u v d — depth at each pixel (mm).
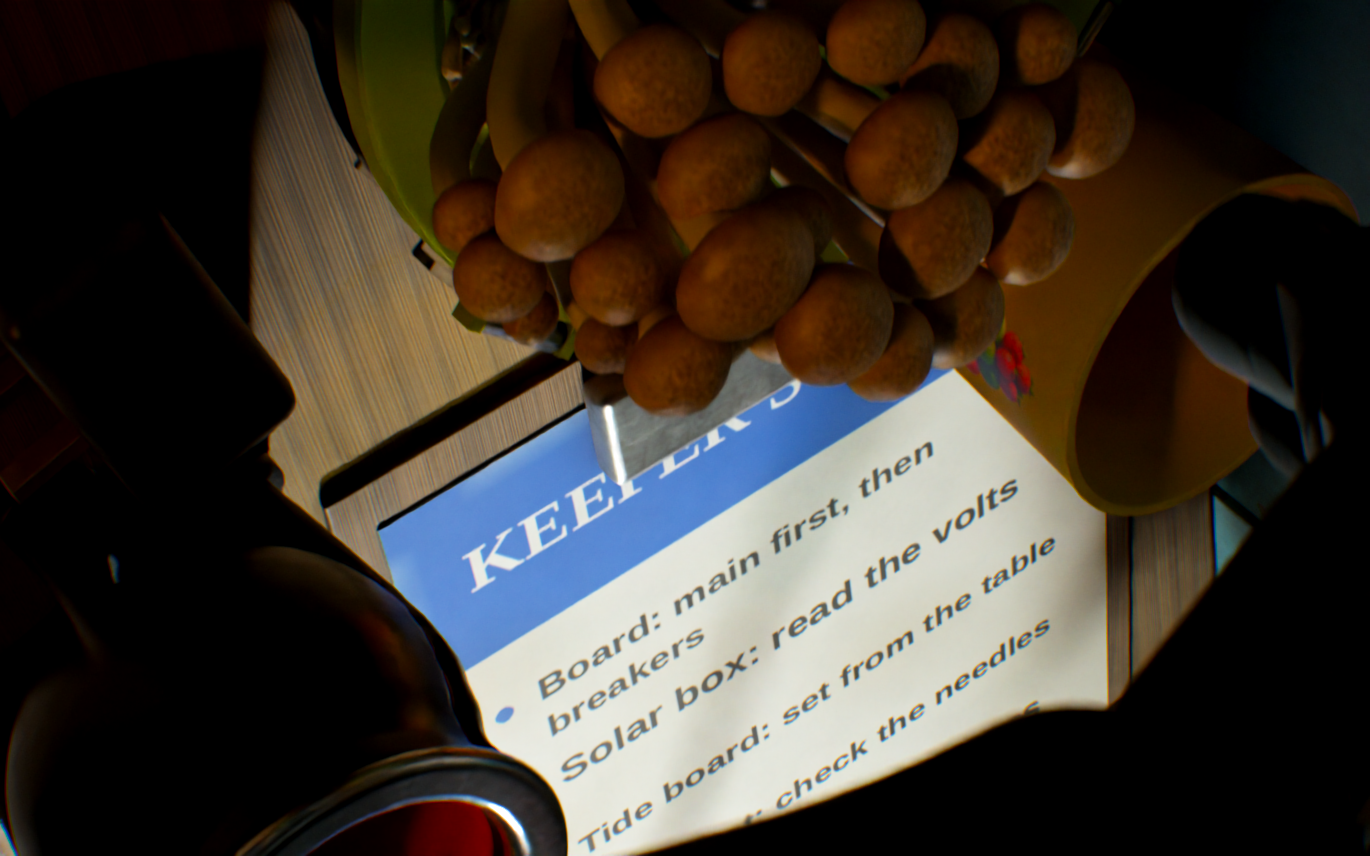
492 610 671
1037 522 793
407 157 433
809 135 419
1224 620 161
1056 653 842
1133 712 160
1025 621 820
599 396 638
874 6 385
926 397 727
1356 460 175
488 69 409
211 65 533
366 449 619
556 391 641
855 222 430
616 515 679
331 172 567
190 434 516
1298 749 152
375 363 606
